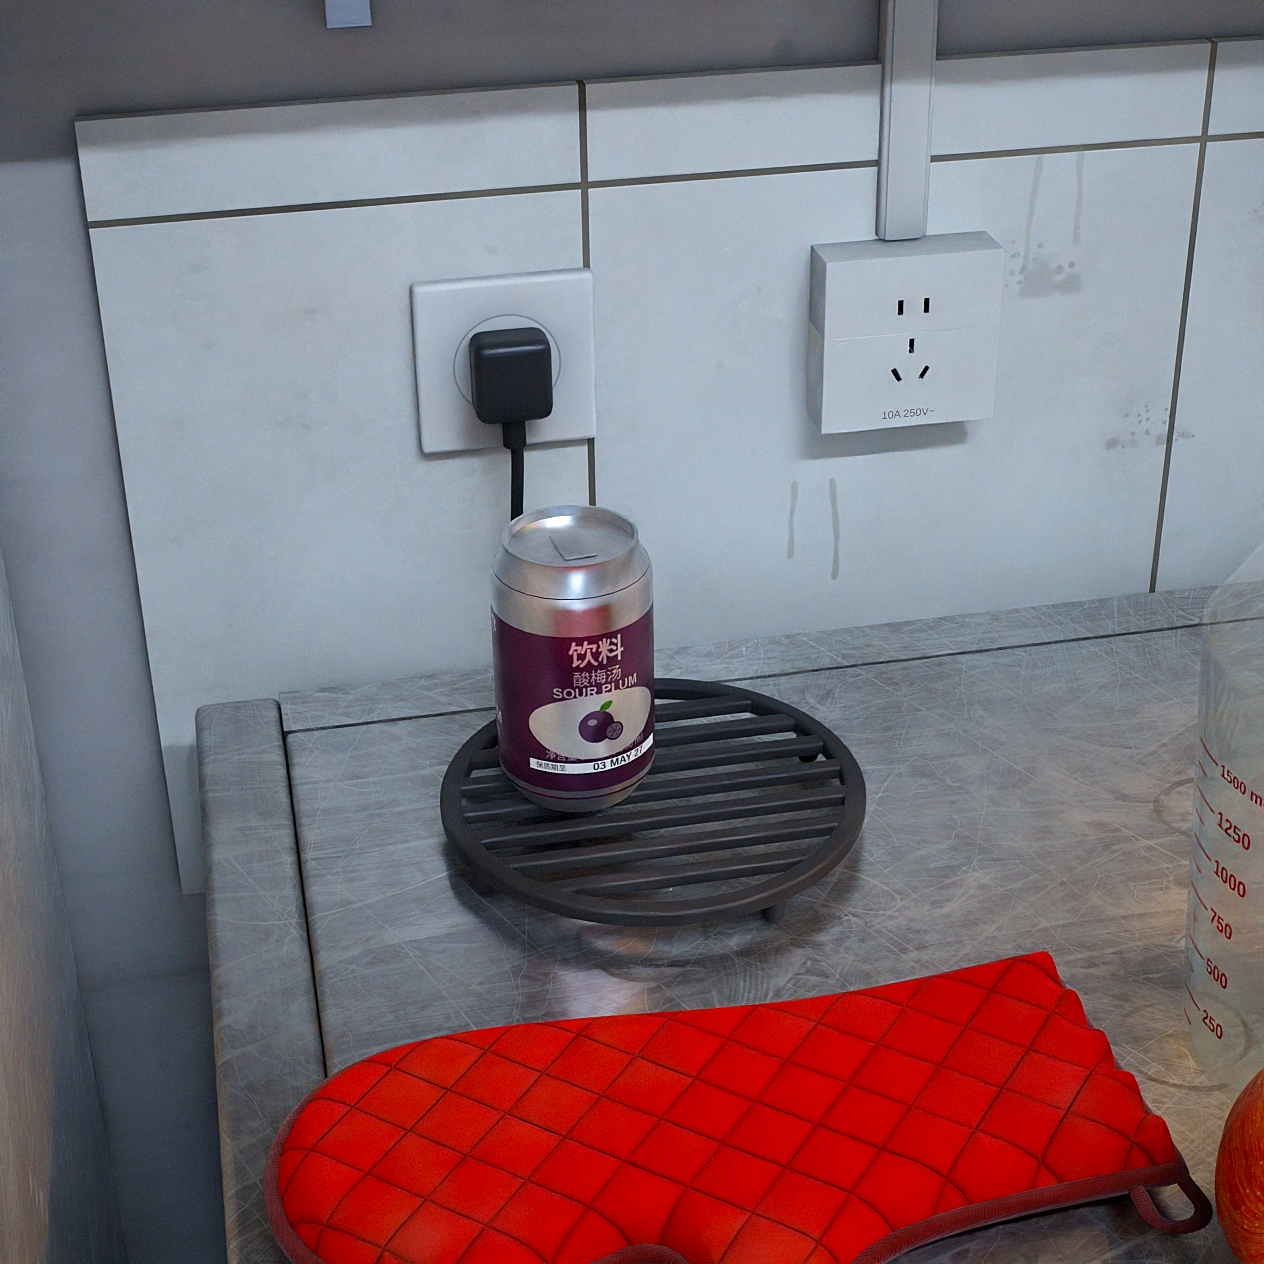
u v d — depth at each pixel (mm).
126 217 949
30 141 932
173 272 965
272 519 1032
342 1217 692
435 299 986
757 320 1033
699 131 982
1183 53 1010
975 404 1048
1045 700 1011
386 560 1055
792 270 1024
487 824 930
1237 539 1149
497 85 961
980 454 1092
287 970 845
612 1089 742
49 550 1025
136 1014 1165
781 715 970
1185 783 949
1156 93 1017
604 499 1062
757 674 1036
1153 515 1131
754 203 1004
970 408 1049
